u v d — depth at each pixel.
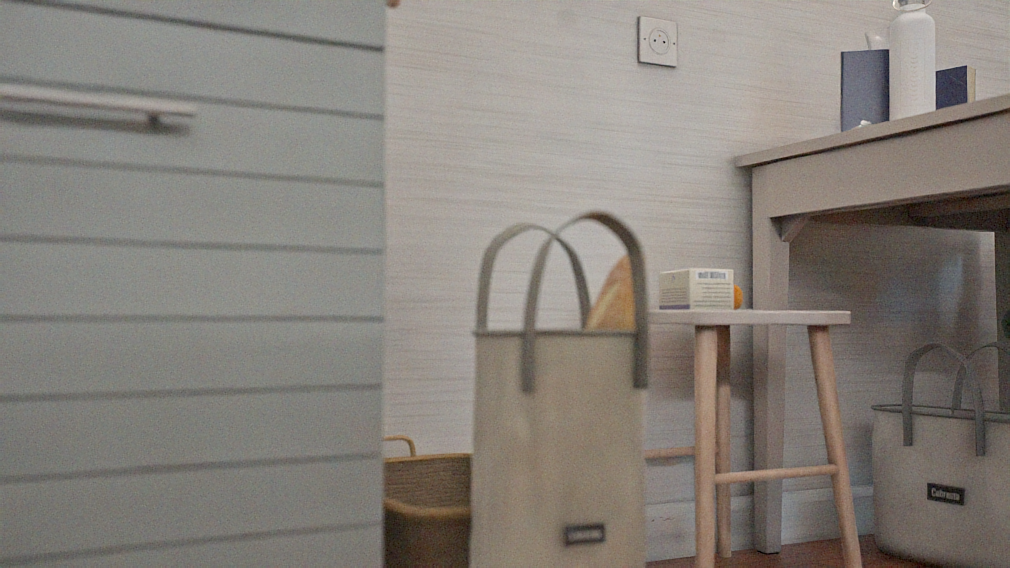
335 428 0.971
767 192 1.875
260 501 0.936
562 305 1.770
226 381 0.925
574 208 1.787
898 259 2.154
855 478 2.079
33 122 0.858
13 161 0.850
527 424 1.039
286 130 0.957
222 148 0.929
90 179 0.877
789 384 2.005
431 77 1.666
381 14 1.005
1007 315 1.924
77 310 0.869
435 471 1.579
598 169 1.812
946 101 2.005
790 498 1.985
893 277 2.146
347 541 0.973
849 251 2.090
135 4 0.898
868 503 2.076
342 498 0.972
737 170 1.960
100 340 0.877
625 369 1.096
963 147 1.485
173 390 0.903
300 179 0.963
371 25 0.999
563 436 1.057
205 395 0.916
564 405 1.058
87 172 0.876
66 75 0.871
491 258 1.136
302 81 0.965
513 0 1.742
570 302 1.778
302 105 0.965
